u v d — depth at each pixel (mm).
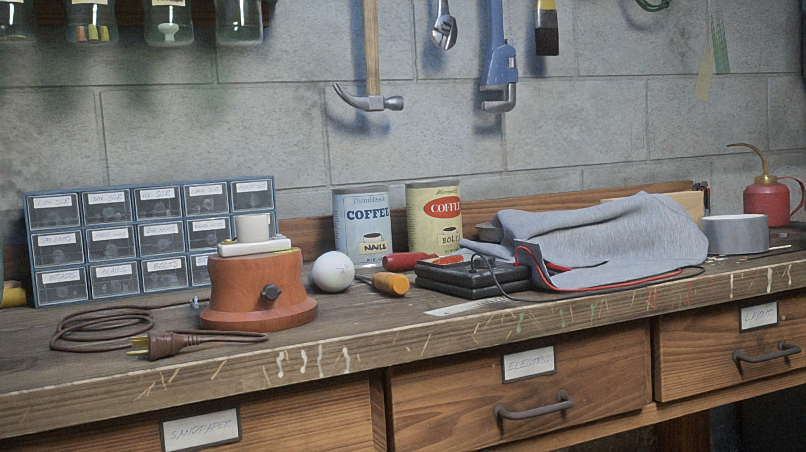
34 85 1198
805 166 1955
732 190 1852
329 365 775
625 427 1009
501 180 1573
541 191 1617
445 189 1292
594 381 962
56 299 1084
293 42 1368
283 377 755
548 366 929
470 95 1528
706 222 1157
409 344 812
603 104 1670
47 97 1207
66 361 751
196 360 723
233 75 1327
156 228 1120
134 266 1114
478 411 892
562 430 965
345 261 1021
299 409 798
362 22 1421
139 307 1009
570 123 1636
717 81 1807
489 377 895
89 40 1061
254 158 1353
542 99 1602
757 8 1847
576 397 951
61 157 1221
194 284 1152
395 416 846
